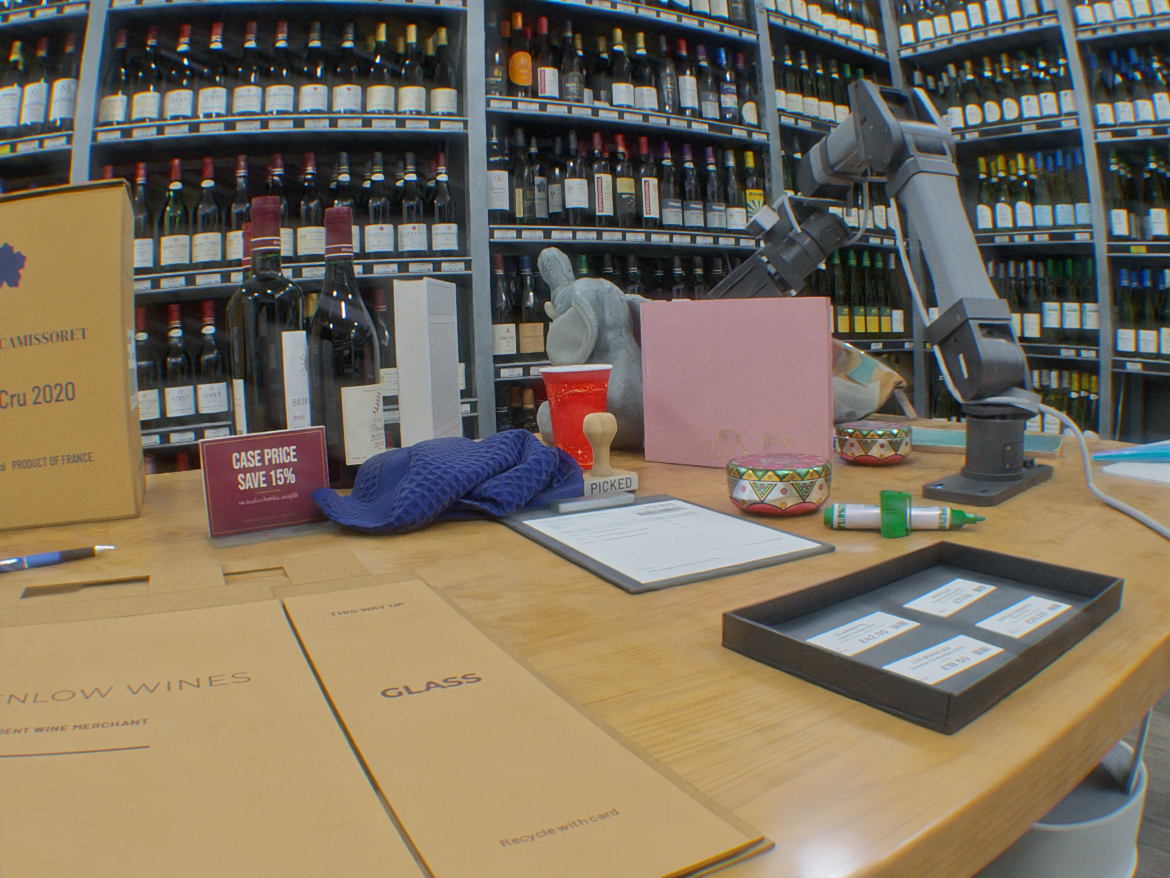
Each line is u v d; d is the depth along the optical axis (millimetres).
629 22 2418
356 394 839
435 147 2442
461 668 363
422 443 727
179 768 256
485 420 2214
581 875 206
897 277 3152
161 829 214
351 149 2247
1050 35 2282
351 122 1941
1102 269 2210
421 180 2458
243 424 749
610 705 335
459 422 1058
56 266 657
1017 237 2508
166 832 213
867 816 231
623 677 364
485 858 216
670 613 446
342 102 1951
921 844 214
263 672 353
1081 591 392
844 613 416
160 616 424
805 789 254
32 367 657
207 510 620
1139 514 534
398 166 2163
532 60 2222
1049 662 319
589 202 2357
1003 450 683
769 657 363
